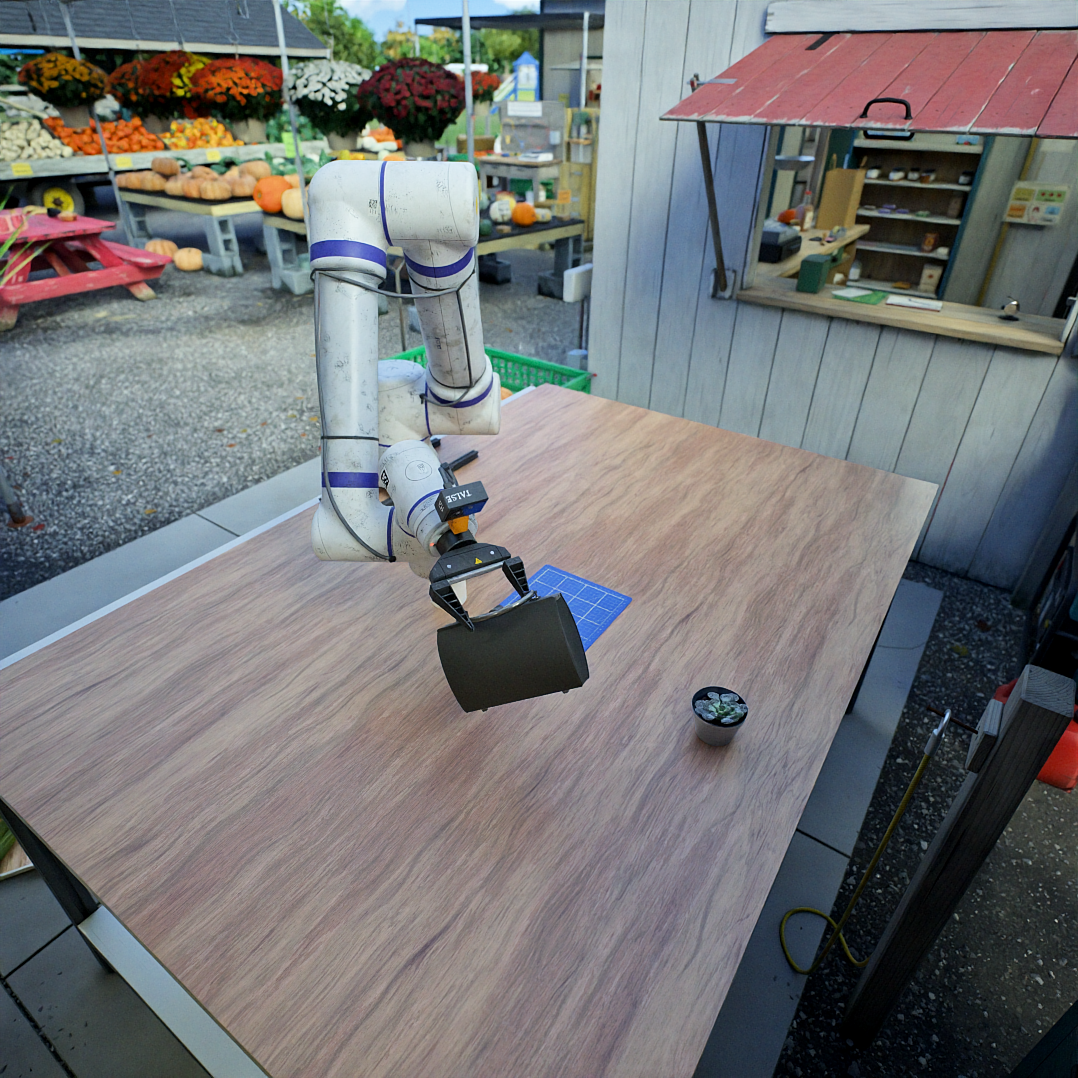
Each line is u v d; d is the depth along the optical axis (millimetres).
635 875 961
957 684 2496
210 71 5600
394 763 1112
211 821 1022
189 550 3119
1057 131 1593
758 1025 1579
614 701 1230
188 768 1099
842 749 2237
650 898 934
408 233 1184
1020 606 2842
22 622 2696
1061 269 5786
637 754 1134
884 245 6194
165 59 6035
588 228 8651
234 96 5629
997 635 2722
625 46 2852
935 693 2458
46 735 1150
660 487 1880
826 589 1511
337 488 1197
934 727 2316
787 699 1240
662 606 1454
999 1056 1541
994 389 2643
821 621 1421
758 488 1883
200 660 1301
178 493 3548
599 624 1400
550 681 987
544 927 901
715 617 1427
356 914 911
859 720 2340
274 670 1282
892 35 2324
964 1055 1536
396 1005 823
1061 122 1626
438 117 4880
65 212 6178
